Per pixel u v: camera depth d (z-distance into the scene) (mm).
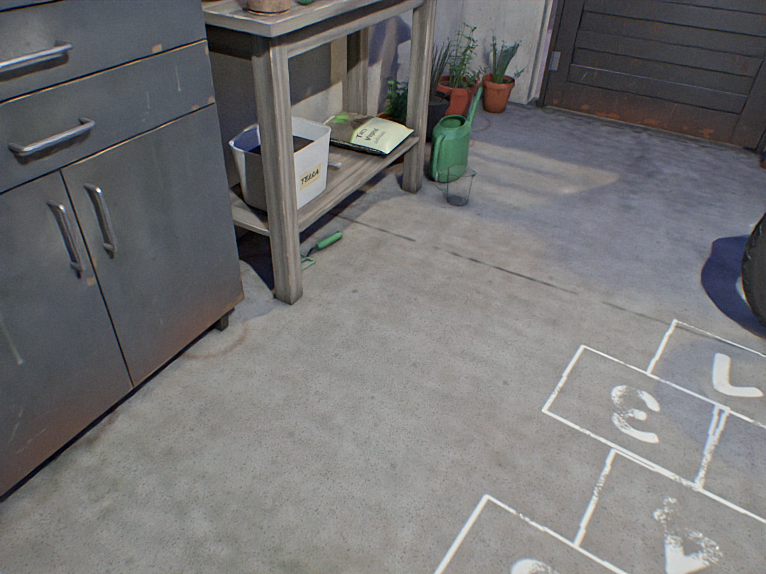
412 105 2091
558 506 1223
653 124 2882
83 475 1241
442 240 2031
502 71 2913
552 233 2095
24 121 897
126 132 1068
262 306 1710
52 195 978
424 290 1800
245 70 1756
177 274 1311
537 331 1665
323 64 2103
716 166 2602
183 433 1337
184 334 1402
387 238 2029
